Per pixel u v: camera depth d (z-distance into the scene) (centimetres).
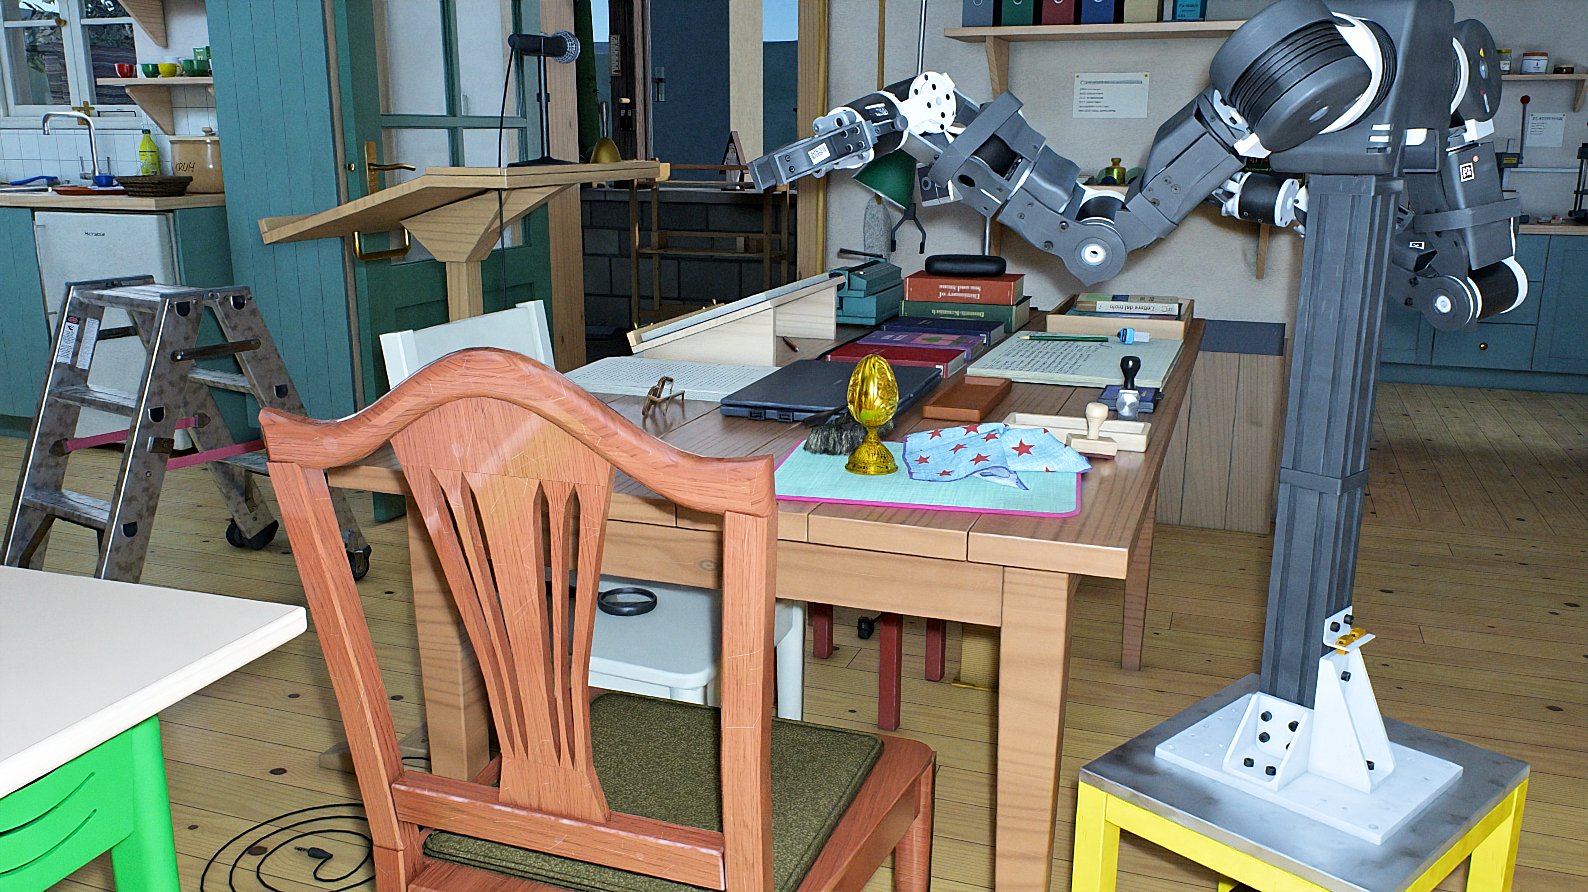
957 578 130.2
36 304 448.5
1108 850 134.4
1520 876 198.0
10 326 455.3
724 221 699.5
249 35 423.1
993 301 242.6
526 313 197.5
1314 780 129.2
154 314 316.0
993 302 242.7
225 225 447.7
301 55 418.0
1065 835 209.1
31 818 84.4
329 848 204.6
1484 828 128.4
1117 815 131.3
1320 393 123.6
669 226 711.6
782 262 684.2
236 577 328.3
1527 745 240.4
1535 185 594.5
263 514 349.8
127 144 493.5
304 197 430.3
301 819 213.1
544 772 107.5
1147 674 271.4
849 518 125.6
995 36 352.5
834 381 181.9
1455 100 121.4
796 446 152.6
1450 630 296.0
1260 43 104.5
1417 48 112.0
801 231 406.7
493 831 111.4
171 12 473.5
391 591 318.7
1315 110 105.8
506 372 92.2
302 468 103.3
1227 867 122.5
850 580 134.4
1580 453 460.6
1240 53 105.8
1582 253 548.3
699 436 159.1
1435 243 130.5
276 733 243.5
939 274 249.1
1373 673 272.2
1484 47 125.4
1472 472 434.3
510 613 102.0
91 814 94.6
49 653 90.0
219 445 335.8
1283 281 362.5
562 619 100.7
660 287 715.0
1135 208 115.7
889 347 210.8
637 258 685.4
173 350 280.2
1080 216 121.0
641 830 106.3
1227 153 110.5
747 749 97.8
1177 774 132.4
